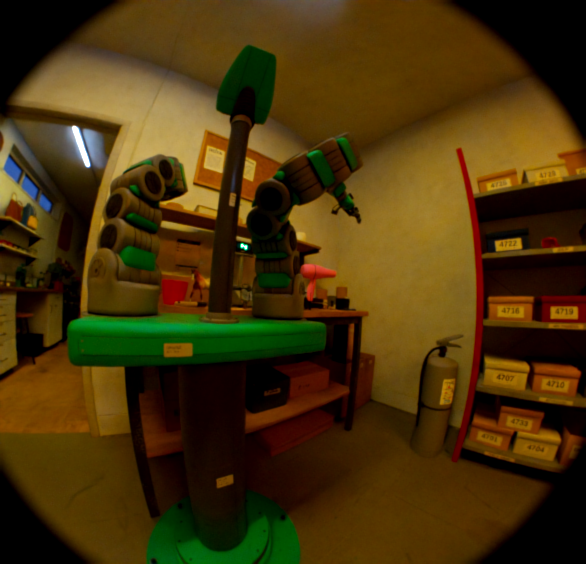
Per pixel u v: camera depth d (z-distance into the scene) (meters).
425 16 0.549
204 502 0.359
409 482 0.715
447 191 1.283
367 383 1.645
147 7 0.530
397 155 1.627
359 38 0.820
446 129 1.222
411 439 1.002
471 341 1.122
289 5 0.648
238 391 0.421
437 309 1.347
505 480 0.522
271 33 0.843
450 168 1.244
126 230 0.346
